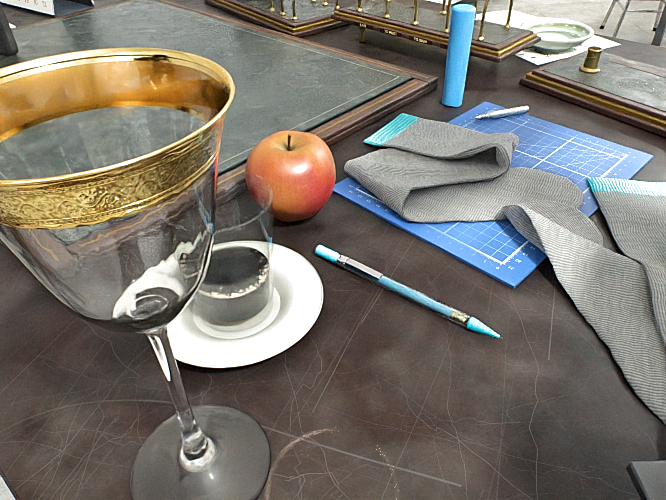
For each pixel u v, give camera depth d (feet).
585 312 1.091
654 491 0.724
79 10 2.980
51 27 2.579
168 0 2.946
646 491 0.724
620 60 2.039
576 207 1.370
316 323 1.099
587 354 1.019
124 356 1.043
